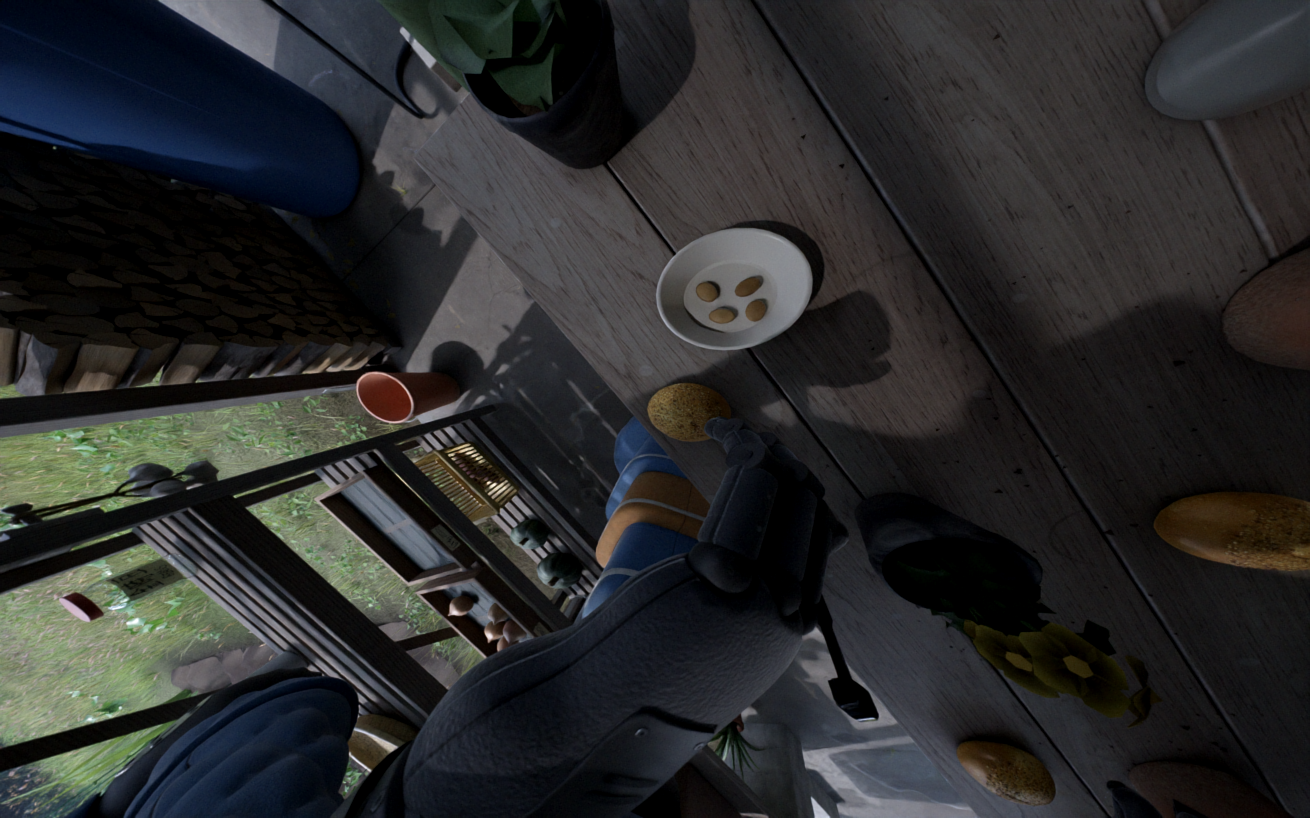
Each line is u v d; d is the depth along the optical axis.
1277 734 0.252
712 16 0.186
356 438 1.561
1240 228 0.165
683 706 0.069
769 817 1.158
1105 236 0.178
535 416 1.290
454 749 0.064
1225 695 0.251
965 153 0.180
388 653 0.637
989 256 0.193
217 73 0.763
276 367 1.060
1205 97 0.153
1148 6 0.149
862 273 0.212
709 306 0.239
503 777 0.061
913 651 0.310
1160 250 0.175
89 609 0.538
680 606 0.072
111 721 0.562
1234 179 0.161
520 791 0.060
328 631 0.600
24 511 0.484
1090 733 0.294
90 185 0.827
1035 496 0.234
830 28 0.176
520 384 1.252
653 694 0.066
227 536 0.568
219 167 0.863
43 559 0.585
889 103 0.180
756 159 0.204
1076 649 0.131
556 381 1.206
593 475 1.324
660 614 0.071
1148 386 0.196
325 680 0.189
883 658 0.322
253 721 0.155
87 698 5.561
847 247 0.209
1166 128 0.159
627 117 0.213
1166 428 0.201
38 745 0.511
